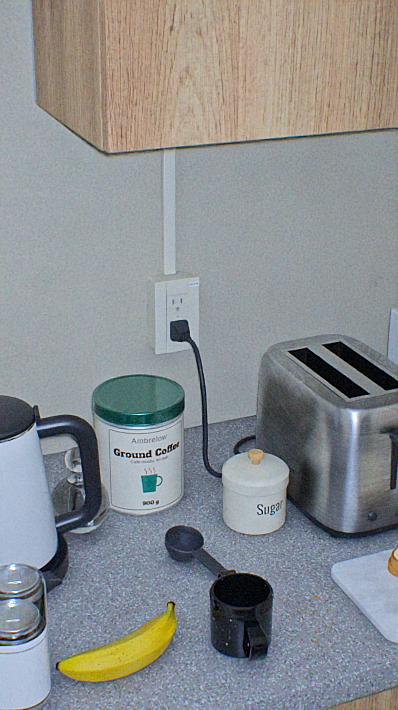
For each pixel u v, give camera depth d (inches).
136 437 58.39
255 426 69.94
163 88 47.71
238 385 70.12
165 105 48.04
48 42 53.81
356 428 55.54
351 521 57.43
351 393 58.64
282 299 68.96
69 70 51.23
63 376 65.01
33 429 52.13
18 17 56.21
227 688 47.66
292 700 47.76
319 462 57.53
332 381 60.50
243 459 59.13
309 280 69.21
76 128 51.60
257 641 47.44
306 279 69.10
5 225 60.14
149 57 46.94
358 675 48.80
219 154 63.53
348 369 59.80
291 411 59.42
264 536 58.51
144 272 64.51
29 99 58.03
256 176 65.00
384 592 53.32
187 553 55.50
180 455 60.57
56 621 51.80
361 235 69.46
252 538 58.33
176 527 56.97
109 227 62.58
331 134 65.90
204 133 49.26
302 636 50.92
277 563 56.26
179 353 67.52
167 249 63.96
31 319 62.84
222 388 69.72
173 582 54.71
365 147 67.15
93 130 49.20
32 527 52.62
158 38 46.78
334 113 51.44
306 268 68.79
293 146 65.20
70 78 51.28
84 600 53.31
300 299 69.49
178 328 63.93
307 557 56.76
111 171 61.35
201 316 67.14
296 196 66.57
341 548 57.52
